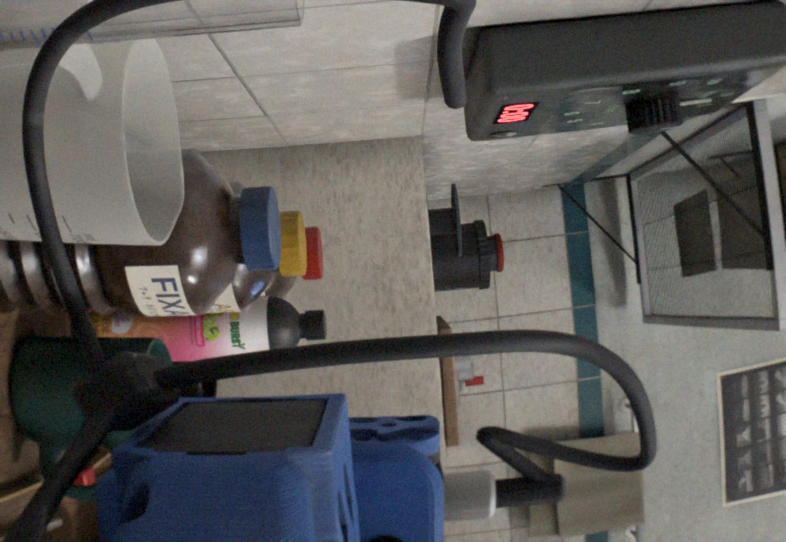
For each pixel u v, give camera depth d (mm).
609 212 1664
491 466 1509
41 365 537
